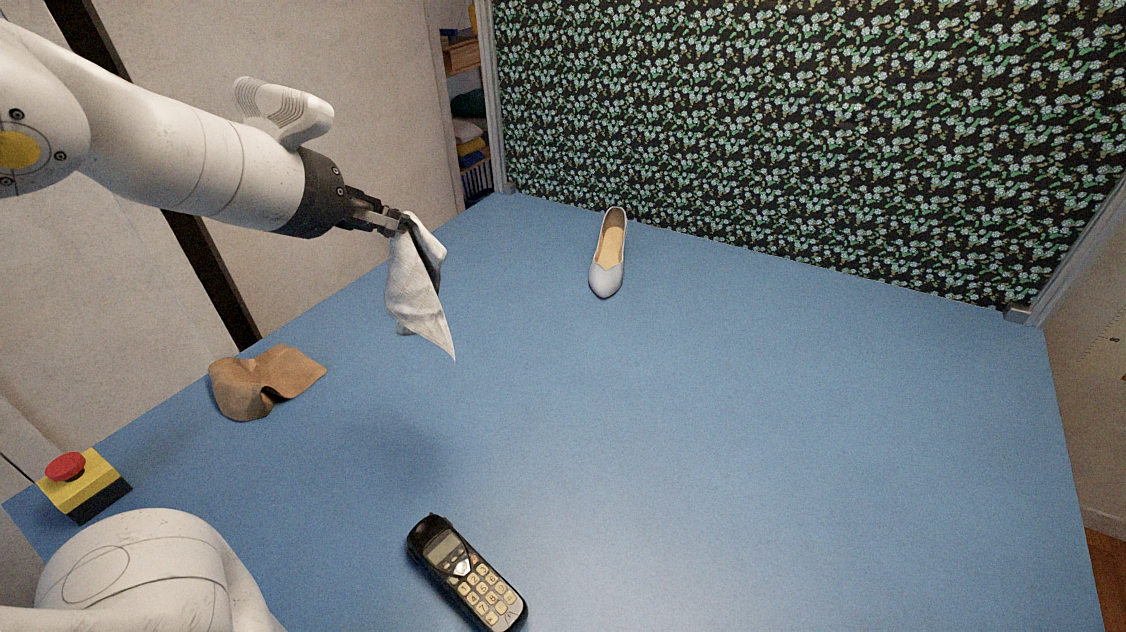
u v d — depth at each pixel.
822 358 0.886
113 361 1.072
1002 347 0.892
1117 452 1.277
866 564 0.606
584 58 1.145
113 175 0.296
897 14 0.820
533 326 0.984
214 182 0.325
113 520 0.309
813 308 0.997
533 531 0.654
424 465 0.740
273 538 0.659
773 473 0.709
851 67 0.890
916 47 0.830
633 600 0.584
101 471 0.688
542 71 1.220
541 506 0.682
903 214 0.970
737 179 1.106
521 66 1.243
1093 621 0.550
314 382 0.884
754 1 0.915
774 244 1.140
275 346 0.959
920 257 0.994
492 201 1.431
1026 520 0.642
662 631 0.558
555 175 1.366
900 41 0.836
